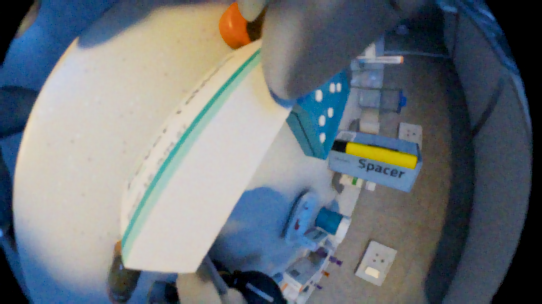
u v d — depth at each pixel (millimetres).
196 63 78
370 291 278
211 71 77
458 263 150
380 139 239
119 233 64
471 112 232
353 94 370
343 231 292
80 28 299
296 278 271
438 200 271
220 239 126
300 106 113
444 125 319
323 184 314
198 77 82
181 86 76
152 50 59
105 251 57
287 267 297
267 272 224
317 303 337
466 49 181
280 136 156
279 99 53
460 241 176
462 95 279
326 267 372
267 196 164
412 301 190
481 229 113
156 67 63
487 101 133
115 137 57
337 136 286
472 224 157
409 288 217
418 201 311
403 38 540
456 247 178
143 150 70
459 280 110
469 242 143
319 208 342
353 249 368
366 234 367
